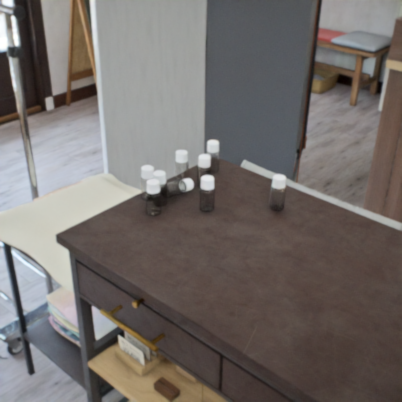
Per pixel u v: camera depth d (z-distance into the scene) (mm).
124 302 1214
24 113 1758
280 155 2891
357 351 979
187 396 1368
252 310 1066
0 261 2600
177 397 1365
